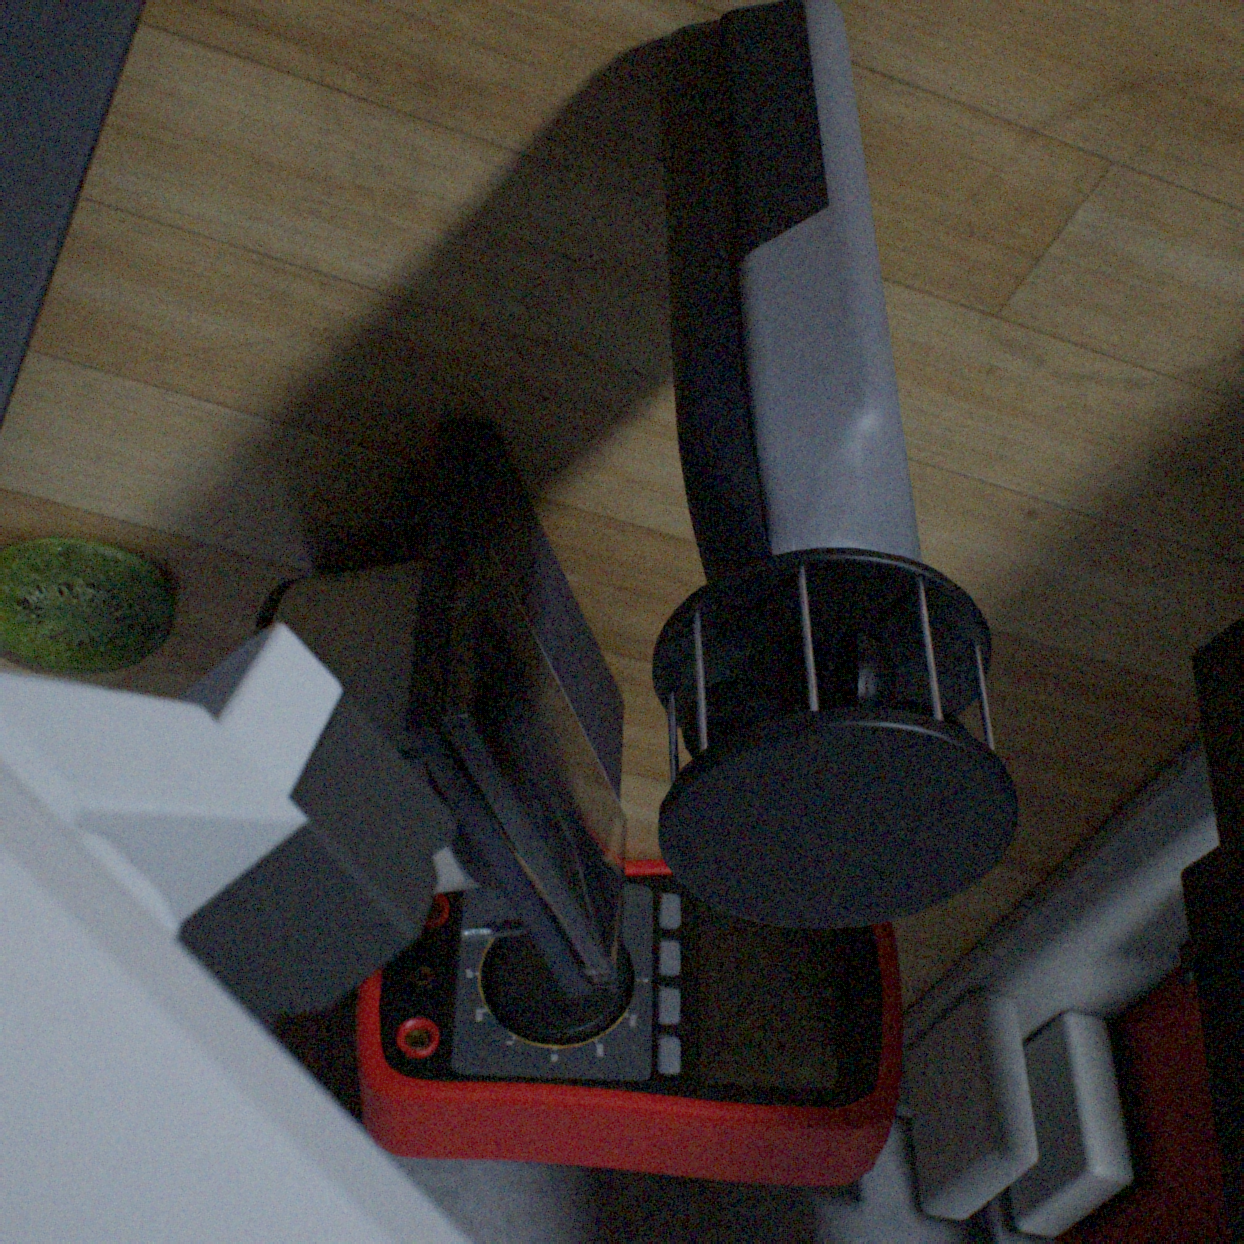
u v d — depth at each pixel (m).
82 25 0.363
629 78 0.395
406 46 0.389
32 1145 0.061
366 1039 0.542
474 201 0.415
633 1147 0.548
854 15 0.386
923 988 0.635
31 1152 0.061
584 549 0.490
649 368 0.449
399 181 0.411
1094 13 0.387
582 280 0.430
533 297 0.433
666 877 0.576
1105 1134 0.606
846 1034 0.550
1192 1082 0.595
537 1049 0.543
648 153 0.408
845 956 0.564
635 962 0.560
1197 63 0.395
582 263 0.427
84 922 0.069
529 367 0.448
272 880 0.109
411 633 0.446
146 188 0.411
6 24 0.362
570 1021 0.547
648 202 0.416
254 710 0.110
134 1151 0.064
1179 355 0.449
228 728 0.107
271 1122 0.071
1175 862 0.575
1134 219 0.422
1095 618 0.512
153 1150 0.065
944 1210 0.612
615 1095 0.535
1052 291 0.436
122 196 0.412
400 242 0.422
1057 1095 0.621
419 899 0.112
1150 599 0.507
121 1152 0.064
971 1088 0.605
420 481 0.472
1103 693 0.533
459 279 0.430
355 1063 0.621
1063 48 0.392
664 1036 0.548
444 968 0.558
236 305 0.433
